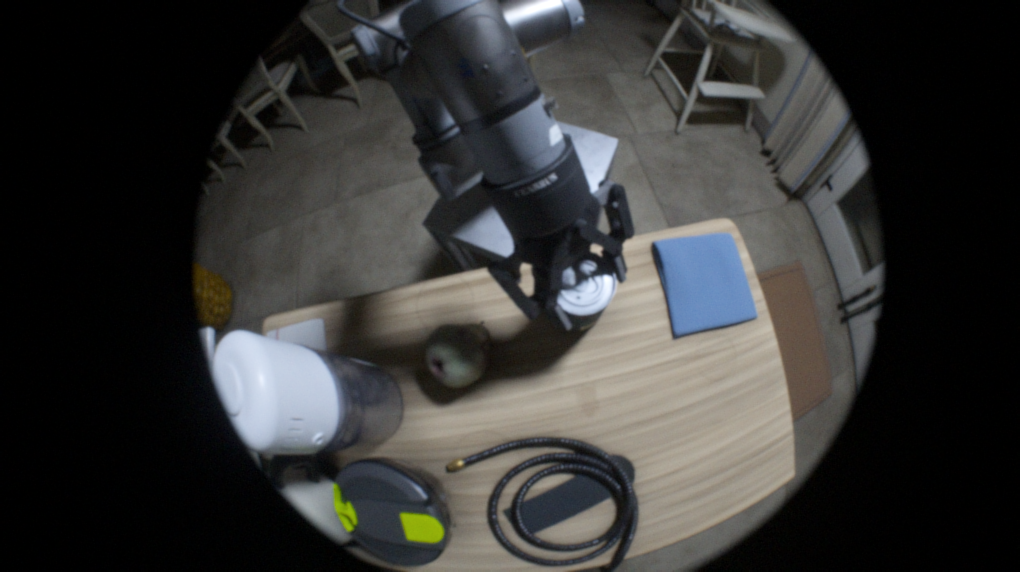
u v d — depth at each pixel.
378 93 1.766
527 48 0.258
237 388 0.143
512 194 0.215
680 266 0.416
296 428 0.176
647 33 1.879
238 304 1.284
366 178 1.499
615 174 1.414
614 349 0.395
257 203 1.533
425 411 0.376
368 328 0.419
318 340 0.409
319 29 1.079
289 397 0.176
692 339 0.392
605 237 0.286
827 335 1.068
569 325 0.317
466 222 0.648
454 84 0.172
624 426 0.358
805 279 1.167
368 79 1.849
